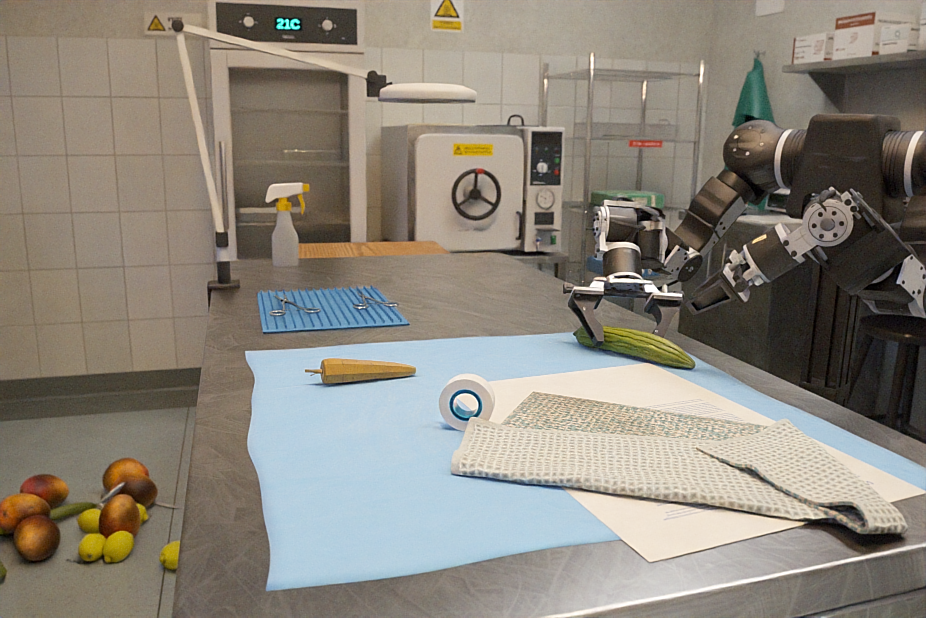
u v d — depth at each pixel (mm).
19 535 2093
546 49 3775
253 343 1103
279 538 570
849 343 1225
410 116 3651
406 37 3569
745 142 1255
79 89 3217
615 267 1087
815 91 3316
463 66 3673
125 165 3336
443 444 751
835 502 592
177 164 3398
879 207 1105
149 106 3312
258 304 1351
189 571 524
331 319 1241
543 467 683
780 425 767
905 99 2859
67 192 3291
